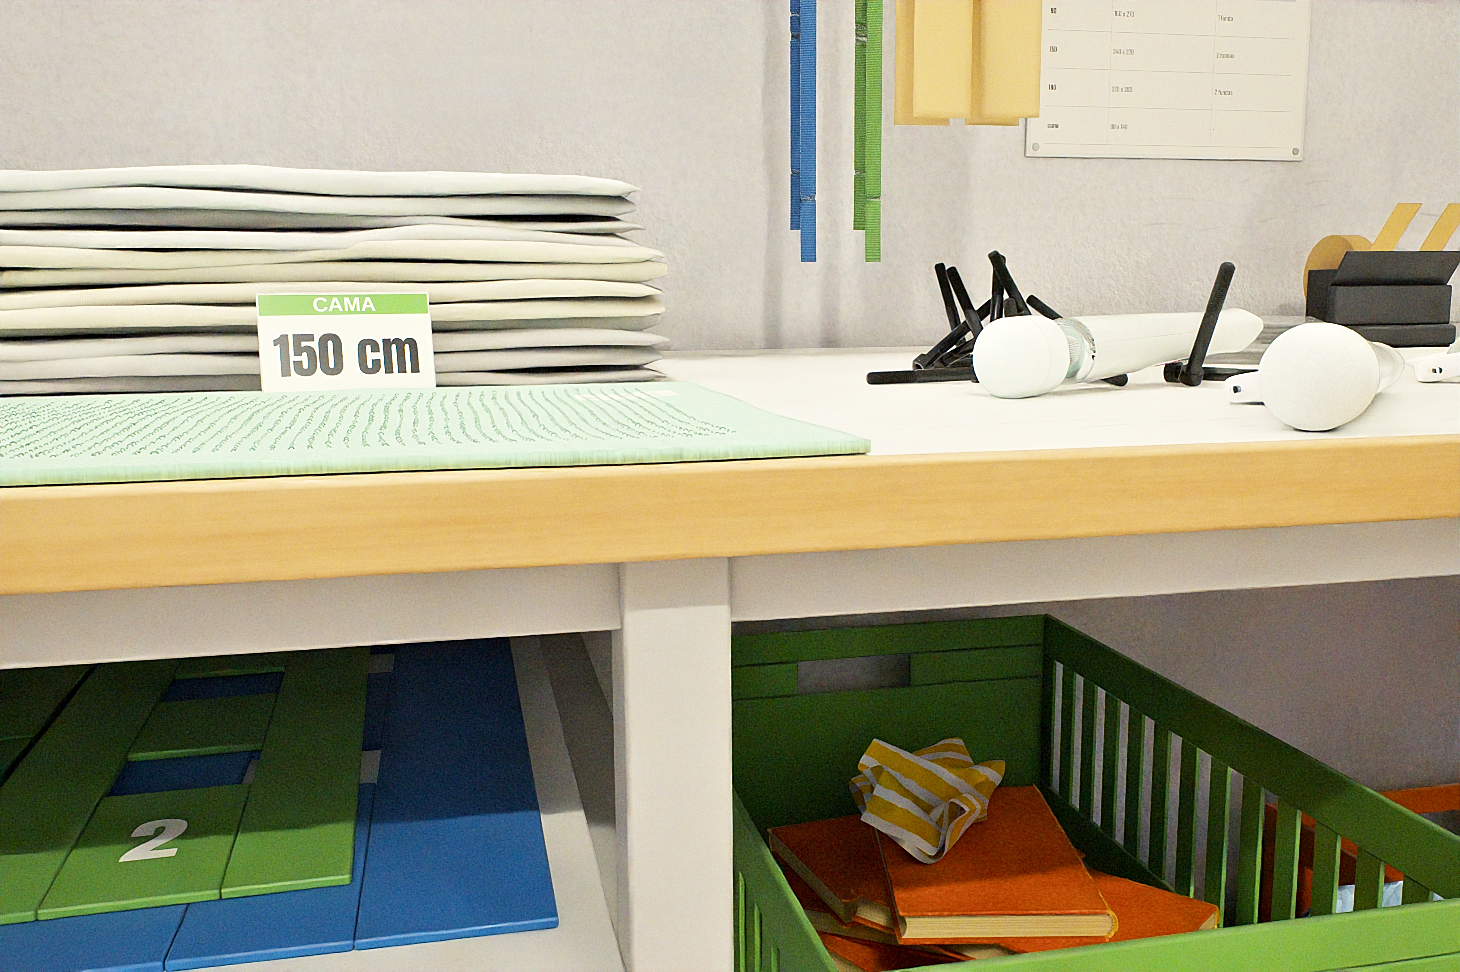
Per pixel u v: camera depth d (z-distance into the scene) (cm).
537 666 88.9
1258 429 52.1
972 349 84.1
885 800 96.1
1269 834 134.5
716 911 48.6
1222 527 47.5
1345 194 133.7
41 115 106.3
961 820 94.5
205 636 43.8
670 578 46.2
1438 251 113.5
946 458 44.8
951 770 99.8
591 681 91.4
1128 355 70.2
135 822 60.9
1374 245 111.8
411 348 70.6
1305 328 50.2
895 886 90.5
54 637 42.7
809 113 93.6
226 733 73.0
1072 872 92.3
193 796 64.0
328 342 69.2
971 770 100.5
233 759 70.4
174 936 51.4
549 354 78.4
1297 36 129.5
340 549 40.6
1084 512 46.1
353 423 52.9
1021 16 95.4
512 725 75.5
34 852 57.8
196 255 72.8
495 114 114.1
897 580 49.0
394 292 71.0
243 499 39.8
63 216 72.3
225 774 68.2
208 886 54.4
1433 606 143.8
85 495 38.8
